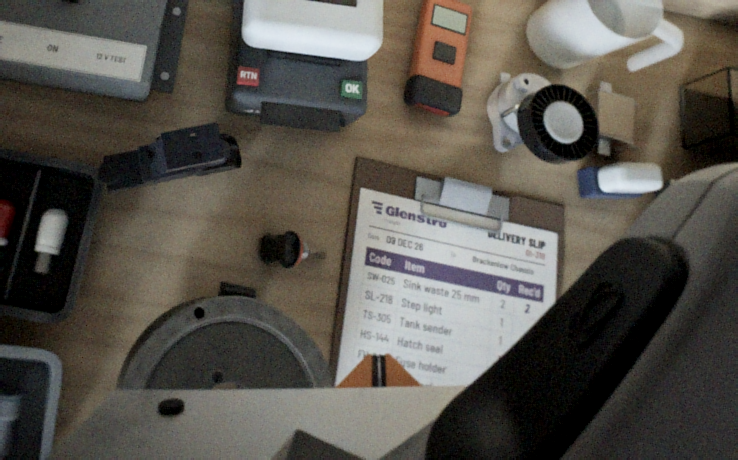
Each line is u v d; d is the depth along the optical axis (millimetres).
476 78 779
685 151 800
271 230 673
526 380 68
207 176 679
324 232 683
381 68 759
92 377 598
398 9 790
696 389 51
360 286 667
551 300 700
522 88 727
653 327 56
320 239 680
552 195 746
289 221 680
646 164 708
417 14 793
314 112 660
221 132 698
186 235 656
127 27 650
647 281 61
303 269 667
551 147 698
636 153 786
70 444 144
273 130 709
